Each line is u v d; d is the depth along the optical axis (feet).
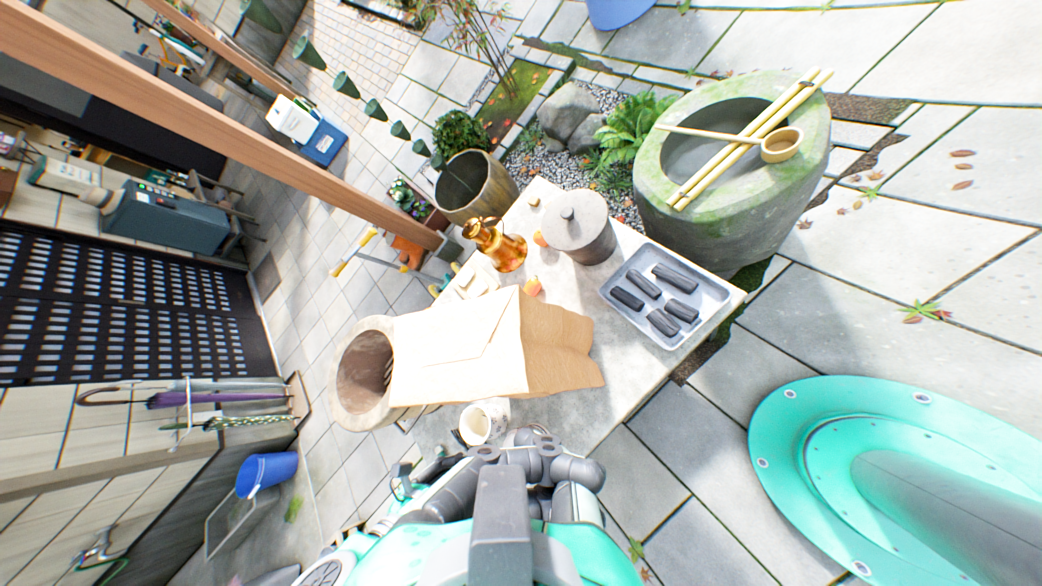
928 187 3.394
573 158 5.696
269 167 3.819
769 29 4.572
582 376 1.838
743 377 3.638
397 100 9.478
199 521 7.469
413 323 1.651
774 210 2.522
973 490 1.930
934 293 3.176
